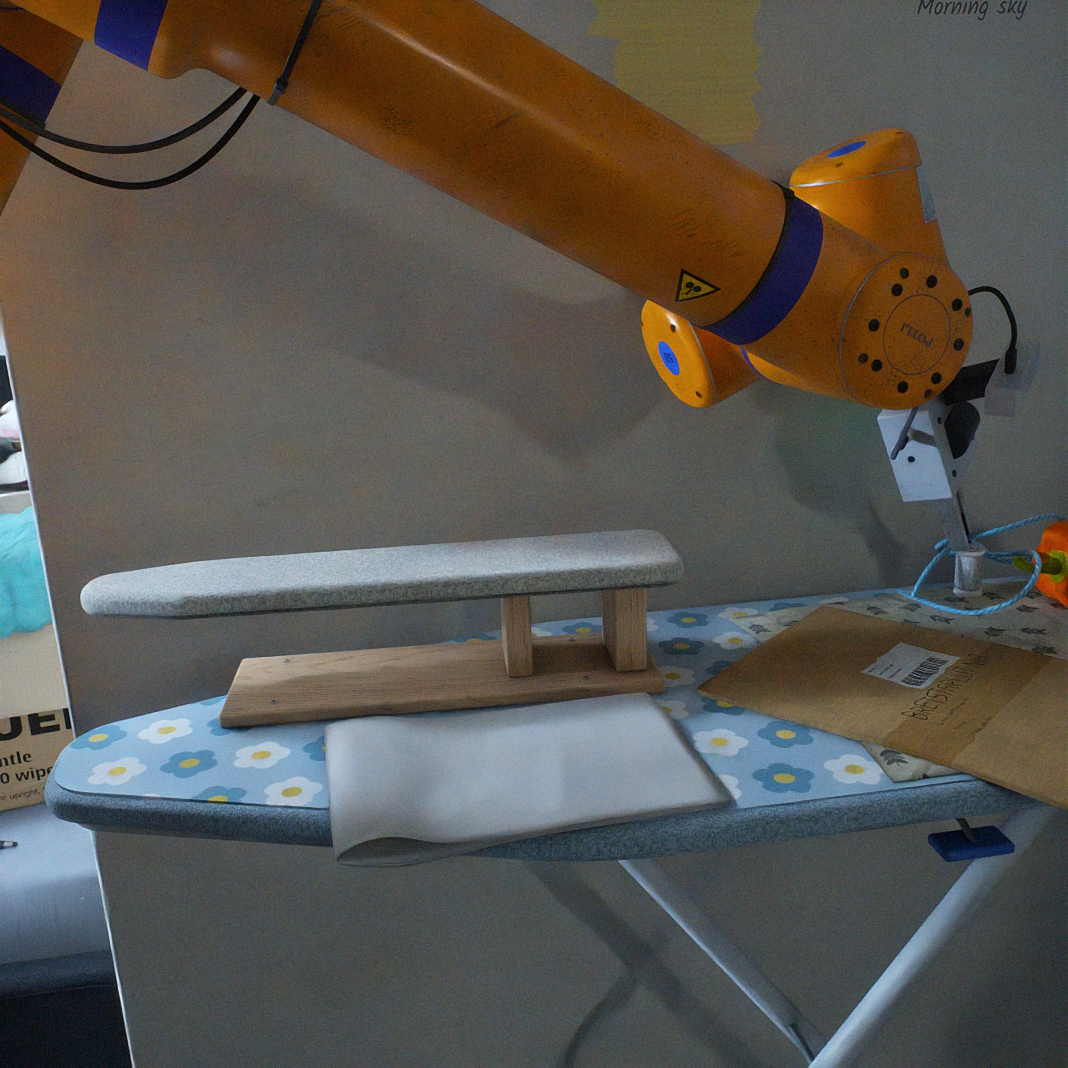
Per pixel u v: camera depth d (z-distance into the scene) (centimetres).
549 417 98.0
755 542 104.8
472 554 84.2
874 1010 89.3
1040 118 97.6
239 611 78.7
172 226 88.5
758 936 118.0
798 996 121.2
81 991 130.0
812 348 67.5
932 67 94.8
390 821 64.0
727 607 99.9
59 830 143.2
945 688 80.1
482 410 96.9
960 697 78.5
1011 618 94.2
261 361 92.6
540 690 81.5
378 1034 113.6
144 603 78.5
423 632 101.9
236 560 85.5
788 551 105.6
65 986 129.6
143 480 93.8
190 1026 109.7
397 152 57.9
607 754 73.1
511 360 96.0
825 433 102.8
